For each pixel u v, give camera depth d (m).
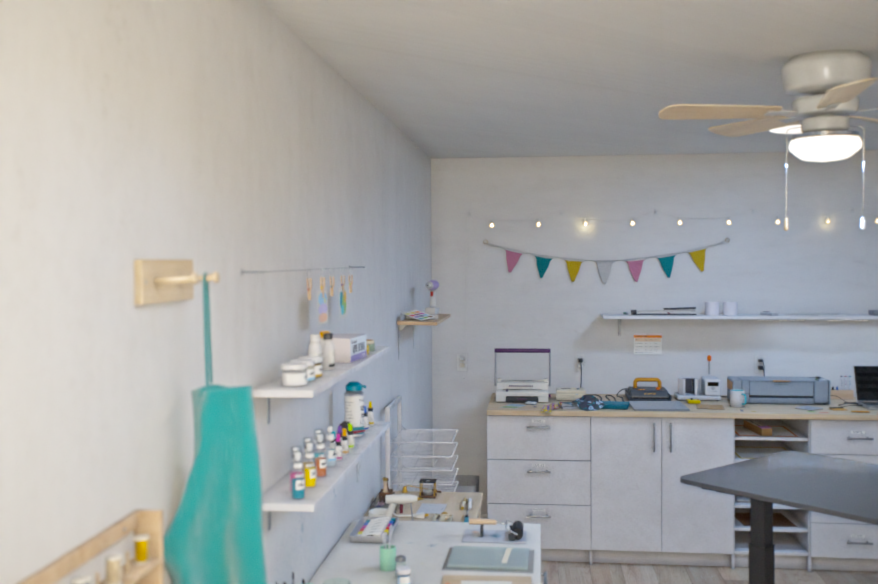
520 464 5.587
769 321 6.099
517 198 6.243
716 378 5.913
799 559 5.498
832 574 5.408
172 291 1.822
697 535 5.492
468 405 6.321
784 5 2.536
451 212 6.292
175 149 1.880
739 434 5.551
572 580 5.310
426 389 6.017
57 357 1.421
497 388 5.987
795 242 6.066
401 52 3.068
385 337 4.423
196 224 1.993
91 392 1.528
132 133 1.683
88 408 1.518
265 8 2.501
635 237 6.170
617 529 5.539
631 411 5.499
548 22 2.692
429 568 3.038
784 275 6.080
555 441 5.561
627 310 6.191
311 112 2.999
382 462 4.333
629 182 6.163
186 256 1.936
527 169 6.230
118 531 1.600
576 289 6.221
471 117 4.477
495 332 6.287
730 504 5.467
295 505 2.349
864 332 6.039
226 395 1.837
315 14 2.590
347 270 3.553
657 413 5.473
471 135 5.126
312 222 3.008
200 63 2.021
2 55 1.281
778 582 5.274
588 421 5.537
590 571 5.462
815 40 2.948
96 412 1.545
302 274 2.879
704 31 2.815
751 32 2.834
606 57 3.165
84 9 1.510
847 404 5.735
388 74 3.429
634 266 6.165
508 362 6.284
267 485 2.508
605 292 6.202
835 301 6.052
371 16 2.614
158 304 1.794
